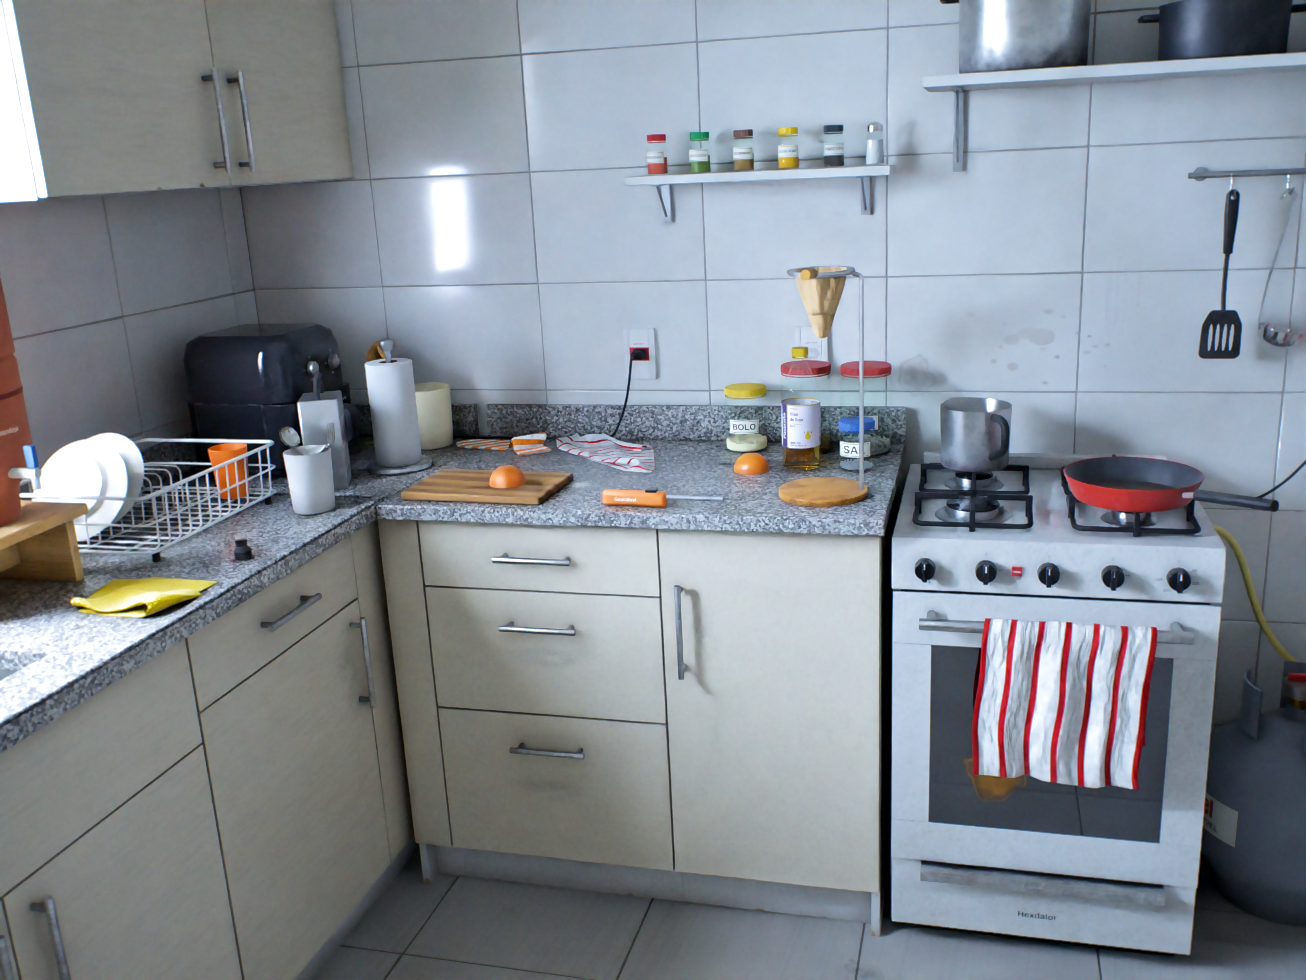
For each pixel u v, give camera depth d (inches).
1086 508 89.65
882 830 94.93
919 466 103.45
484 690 97.44
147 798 70.75
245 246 116.37
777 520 85.58
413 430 103.26
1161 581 81.34
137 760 69.81
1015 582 83.91
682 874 100.30
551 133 106.15
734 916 98.85
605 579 91.88
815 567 87.30
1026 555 83.18
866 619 87.42
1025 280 99.53
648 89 102.96
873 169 95.35
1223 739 96.68
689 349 108.49
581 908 100.85
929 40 96.31
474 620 95.84
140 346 102.23
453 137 108.54
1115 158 95.27
